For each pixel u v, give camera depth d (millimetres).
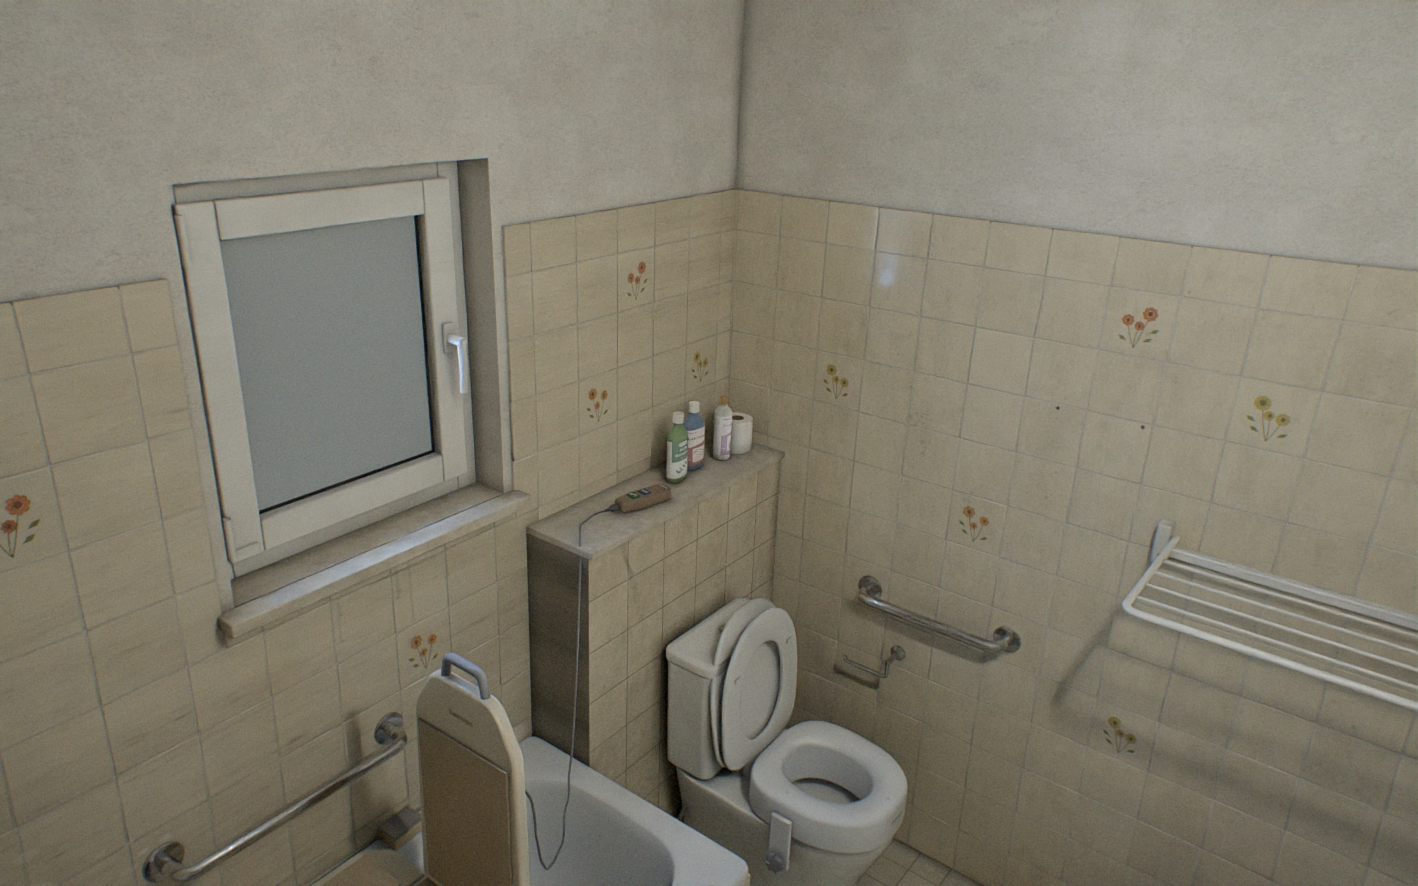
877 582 3037
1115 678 2665
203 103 1725
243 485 2044
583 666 2614
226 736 2058
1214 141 2202
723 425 2998
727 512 2959
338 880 2303
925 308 2704
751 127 2893
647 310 2782
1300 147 2113
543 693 2754
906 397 2811
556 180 2404
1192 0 2159
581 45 2365
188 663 1950
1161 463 2442
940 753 3076
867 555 3039
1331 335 2162
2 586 1660
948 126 2544
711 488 2850
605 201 2555
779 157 2863
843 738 2924
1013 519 2716
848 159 2734
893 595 3022
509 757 1964
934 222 2624
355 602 2230
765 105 2846
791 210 2875
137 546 1814
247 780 2125
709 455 3075
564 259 2477
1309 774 2438
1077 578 2652
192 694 1975
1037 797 2910
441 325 2337
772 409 3108
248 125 1794
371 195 2110
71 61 1563
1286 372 2230
